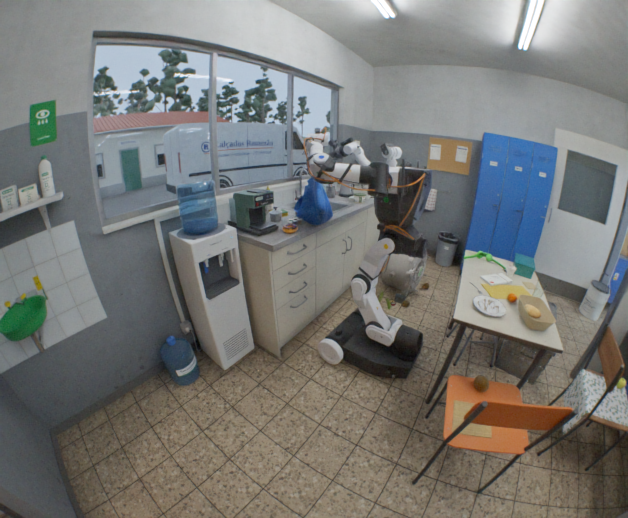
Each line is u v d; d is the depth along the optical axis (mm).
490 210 2407
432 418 1201
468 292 1201
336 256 2076
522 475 701
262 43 1469
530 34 1045
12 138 423
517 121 2214
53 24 341
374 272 1476
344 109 2658
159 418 1085
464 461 899
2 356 445
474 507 636
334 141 1728
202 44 1150
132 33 747
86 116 736
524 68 1784
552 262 2289
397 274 2340
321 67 2110
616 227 1564
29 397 556
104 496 505
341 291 2506
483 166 2301
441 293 2518
